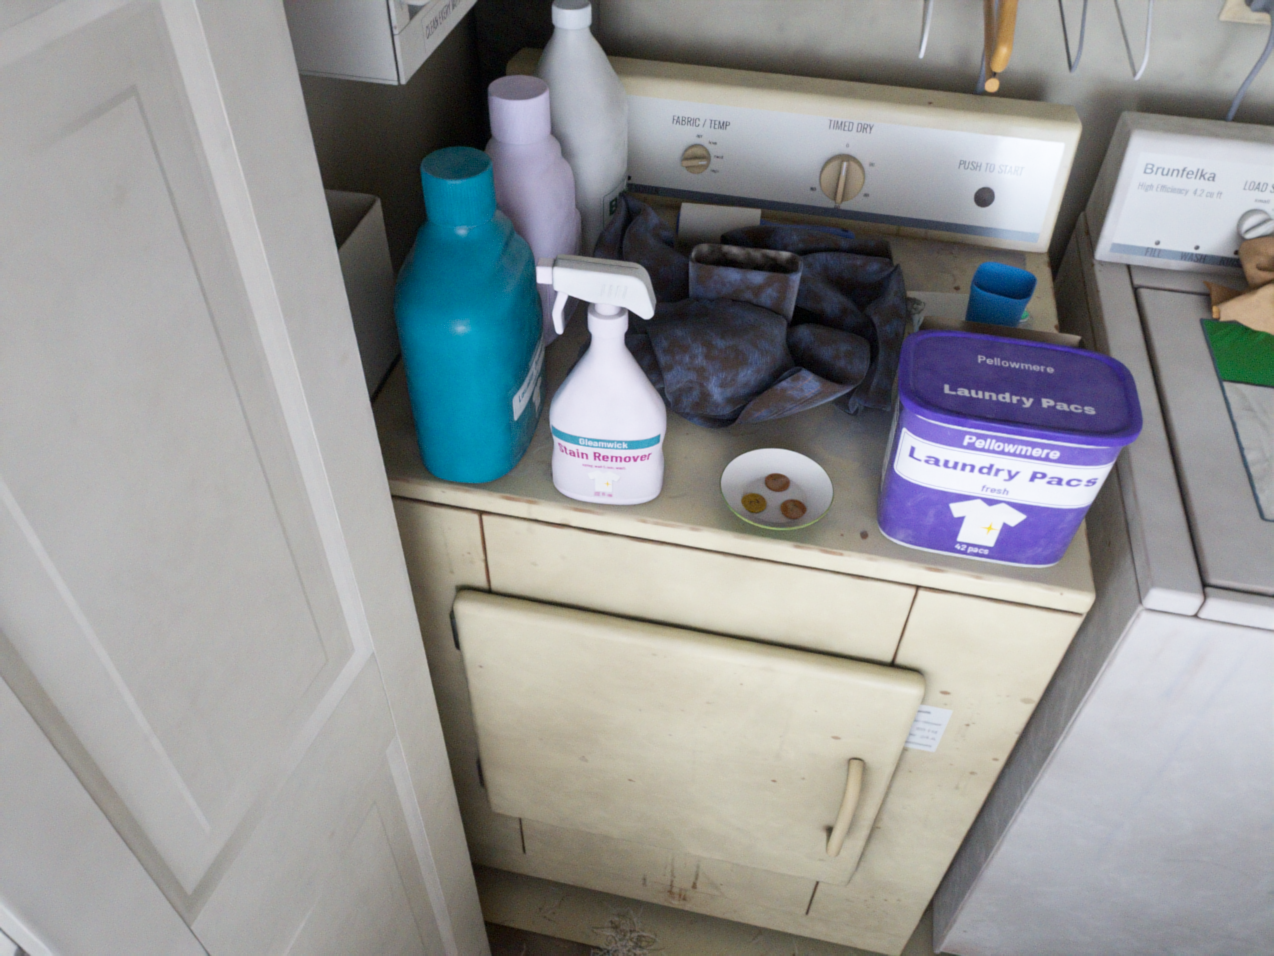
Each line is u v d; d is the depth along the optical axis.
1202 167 1.229
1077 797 1.175
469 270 0.874
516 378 0.951
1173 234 1.272
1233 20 1.277
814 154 1.310
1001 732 1.085
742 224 1.270
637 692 1.121
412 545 1.075
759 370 1.041
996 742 1.100
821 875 1.330
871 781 1.147
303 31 0.897
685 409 1.065
